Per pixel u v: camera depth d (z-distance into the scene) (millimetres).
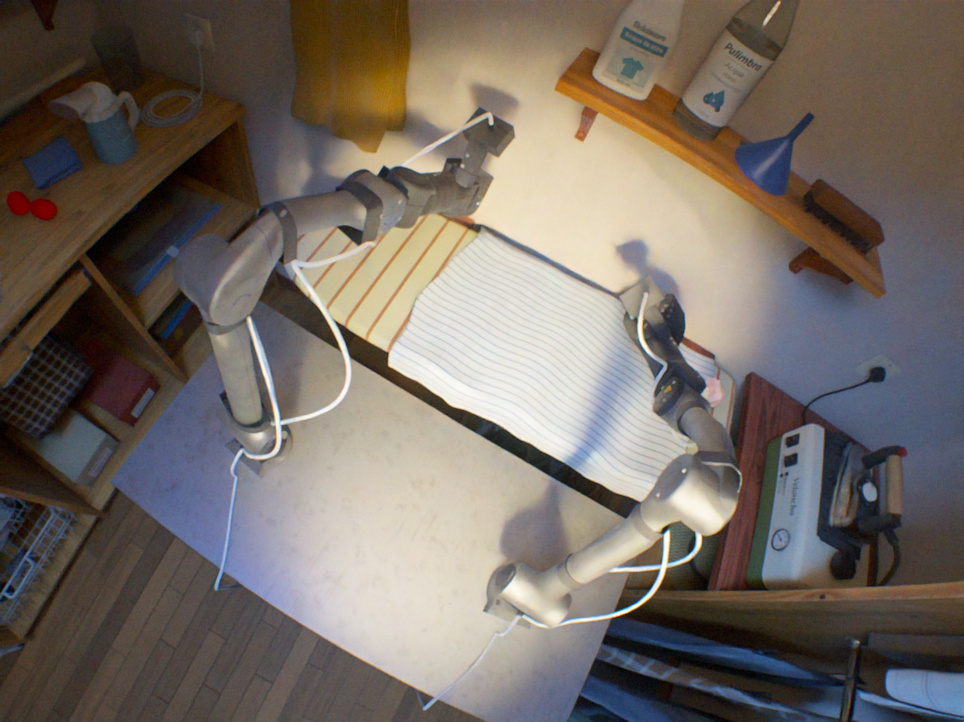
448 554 769
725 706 1152
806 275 788
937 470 895
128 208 847
